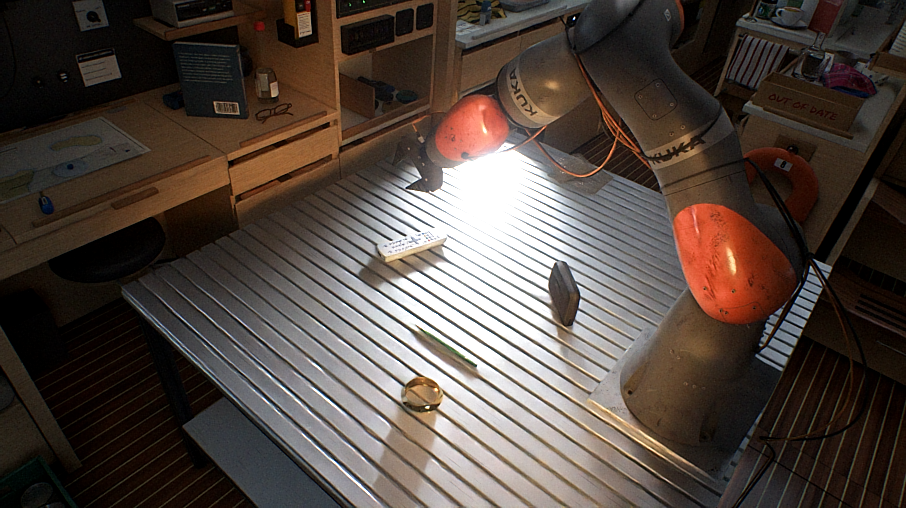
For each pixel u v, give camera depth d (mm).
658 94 855
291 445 1047
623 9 827
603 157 3491
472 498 993
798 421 2064
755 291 857
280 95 2043
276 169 1895
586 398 1176
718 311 897
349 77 2192
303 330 1275
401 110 2247
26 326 1871
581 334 1316
